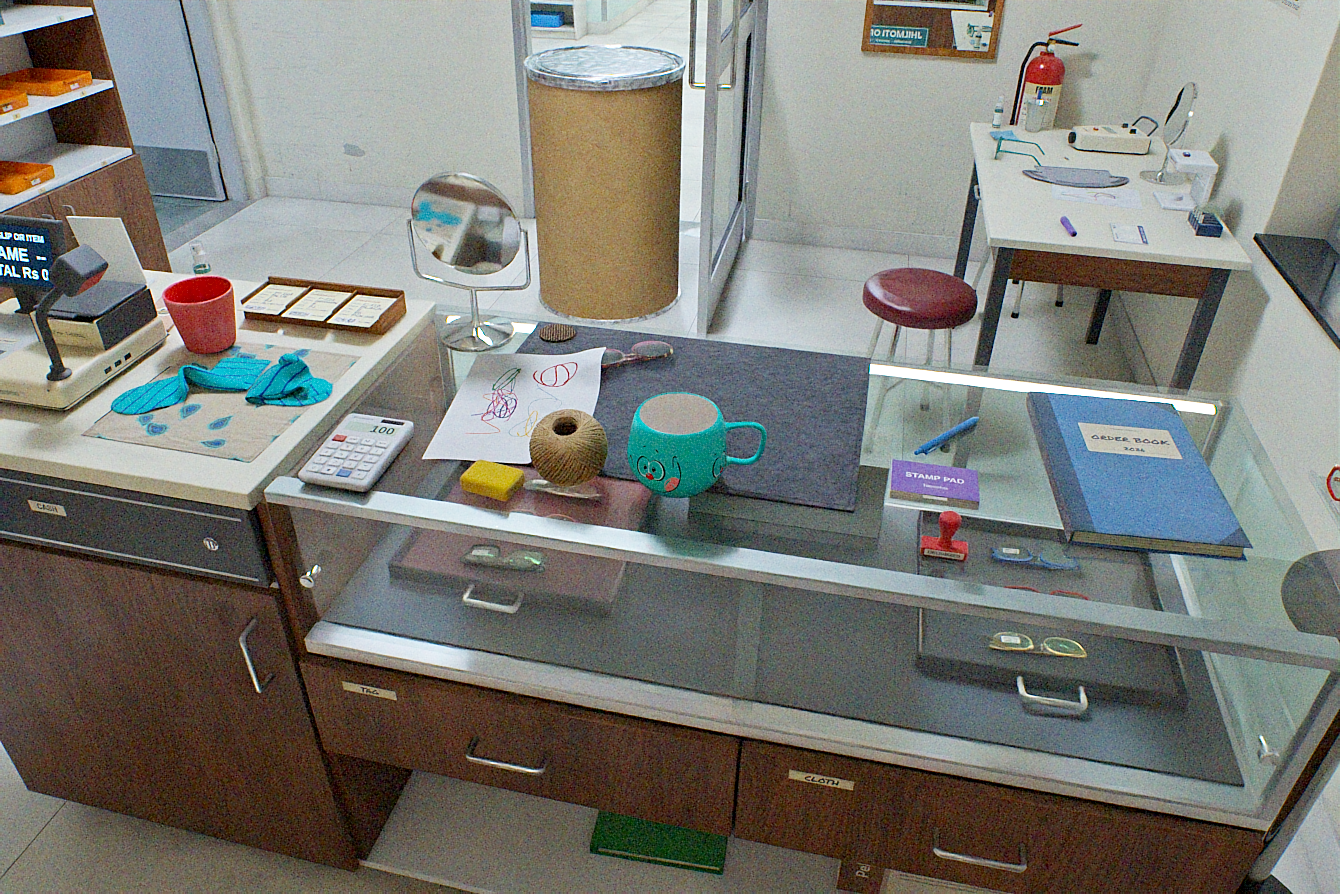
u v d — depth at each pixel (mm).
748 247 4301
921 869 1305
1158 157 2984
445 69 4282
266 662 1391
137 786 1681
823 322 3679
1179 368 2502
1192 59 3158
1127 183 2765
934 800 1224
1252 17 2670
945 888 1574
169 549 1309
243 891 1720
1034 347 3526
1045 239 2387
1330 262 2263
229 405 1383
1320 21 2236
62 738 1653
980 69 3785
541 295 3792
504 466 1226
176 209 4668
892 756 1224
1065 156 2977
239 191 4728
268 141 4678
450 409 1380
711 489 1219
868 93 3931
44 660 1531
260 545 1272
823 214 4247
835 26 3823
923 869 1304
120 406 1372
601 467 1222
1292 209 2375
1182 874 1195
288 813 1607
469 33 4171
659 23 8850
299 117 4571
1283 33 2443
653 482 1156
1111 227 2451
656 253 3570
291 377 1405
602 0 8233
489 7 4092
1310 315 2106
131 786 1686
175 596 1358
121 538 1321
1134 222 2497
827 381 1452
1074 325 3682
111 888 1719
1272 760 1055
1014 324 3683
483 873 1654
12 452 1279
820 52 3889
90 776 1702
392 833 1717
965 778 1423
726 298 3850
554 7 8321
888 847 1295
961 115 3894
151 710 1535
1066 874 1244
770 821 1322
